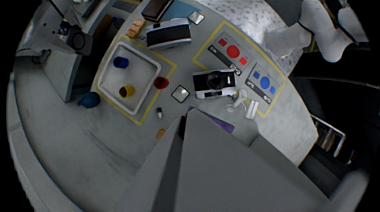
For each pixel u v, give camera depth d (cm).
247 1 40.6
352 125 55.3
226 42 29.9
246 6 41.7
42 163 9.8
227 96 34.3
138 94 32.7
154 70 31.2
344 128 79.4
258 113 36.1
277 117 36.8
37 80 19.0
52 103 25.9
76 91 38.4
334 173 22.3
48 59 23.6
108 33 78.4
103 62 29.6
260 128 37.5
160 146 5.4
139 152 38.2
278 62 50.2
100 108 33.5
